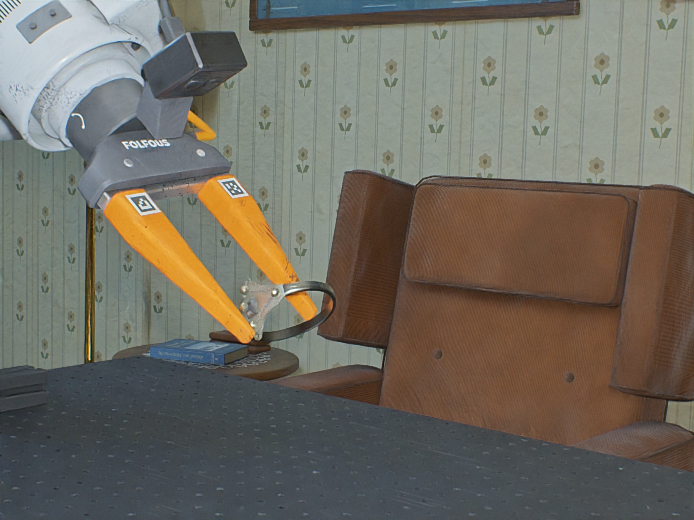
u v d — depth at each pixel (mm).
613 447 1911
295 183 2841
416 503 1004
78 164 3406
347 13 2681
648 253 1993
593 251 2150
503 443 1217
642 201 2019
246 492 1020
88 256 2940
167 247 646
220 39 663
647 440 1967
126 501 985
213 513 960
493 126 2457
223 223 716
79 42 681
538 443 1222
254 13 2871
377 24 2626
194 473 1073
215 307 644
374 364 2709
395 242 2504
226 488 1030
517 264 2252
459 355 2369
